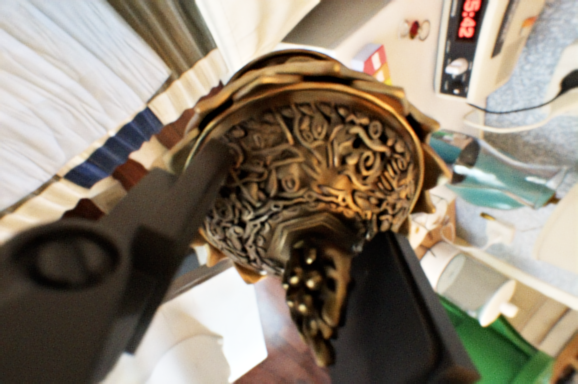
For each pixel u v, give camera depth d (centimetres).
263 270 10.0
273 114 7.7
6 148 26.7
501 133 79.5
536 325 233.4
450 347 5.3
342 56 43.0
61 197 31.2
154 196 5.9
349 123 7.9
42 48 25.5
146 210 5.5
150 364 65.4
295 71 7.7
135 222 5.1
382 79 45.9
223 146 7.2
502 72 55.0
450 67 51.4
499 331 153.2
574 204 54.6
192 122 8.3
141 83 30.3
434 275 109.1
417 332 5.7
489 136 82.9
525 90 68.7
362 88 7.6
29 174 28.1
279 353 181.0
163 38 30.2
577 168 73.7
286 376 197.8
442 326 5.7
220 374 65.2
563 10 58.1
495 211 101.1
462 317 159.0
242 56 25.7
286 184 7.7
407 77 53.3
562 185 78.6
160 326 62.8
